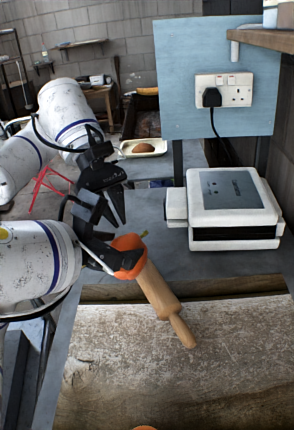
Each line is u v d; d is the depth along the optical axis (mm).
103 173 552
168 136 787
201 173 761
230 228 620
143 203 874
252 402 390
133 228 780
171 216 701
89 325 543
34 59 3616
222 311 536
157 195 902
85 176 539
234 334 492
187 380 435
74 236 368
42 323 1301
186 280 612
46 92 540
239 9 975
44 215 2329
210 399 404
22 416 946
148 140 1237
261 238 628
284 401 382
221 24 603
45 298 1616
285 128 745
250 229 616
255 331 490
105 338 517
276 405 379
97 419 396
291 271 594
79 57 3607
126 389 433
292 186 734
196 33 620
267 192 691
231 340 483
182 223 711
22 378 1061
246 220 600
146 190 933
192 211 631
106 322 546
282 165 791
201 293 579
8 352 1073
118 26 3357
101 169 553
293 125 690
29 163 547
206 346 481
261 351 457
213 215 611
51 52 3563
